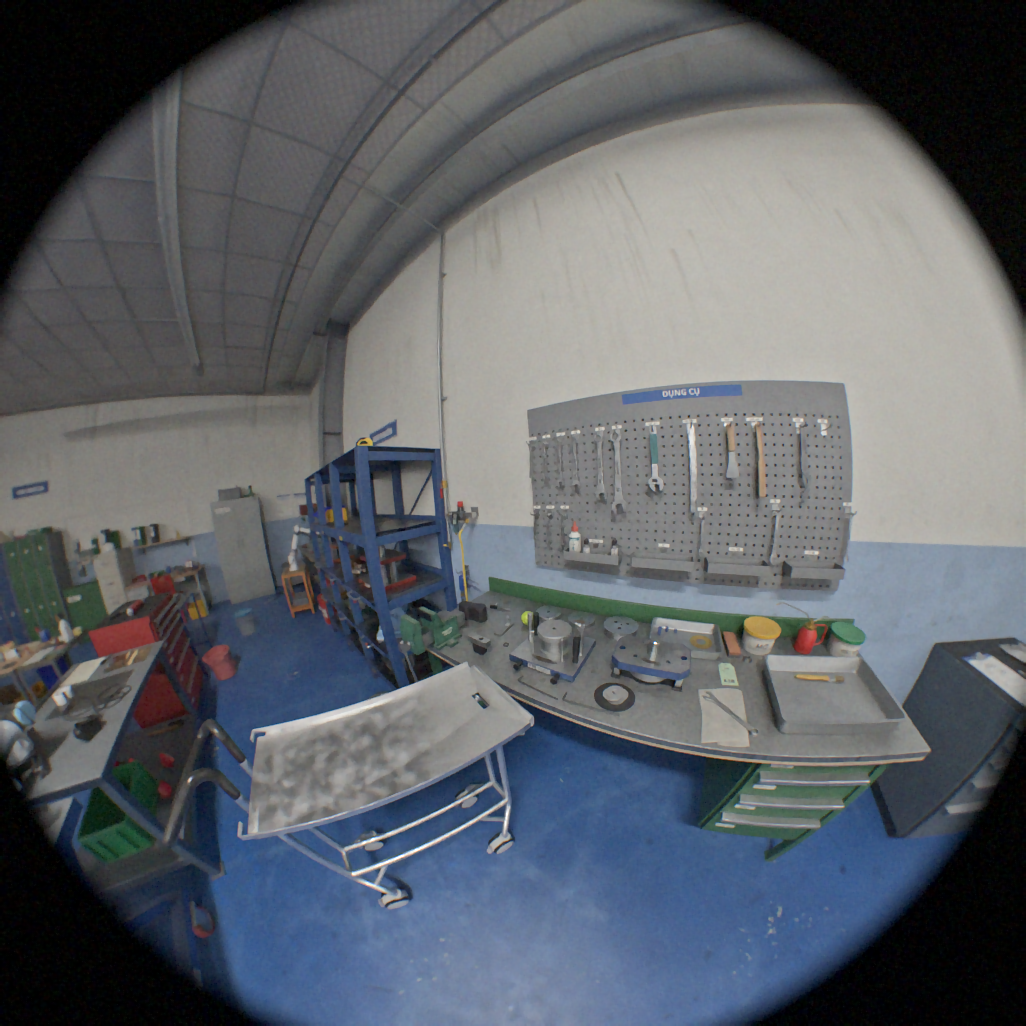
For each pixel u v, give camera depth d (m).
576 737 1.202
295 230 0.817
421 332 1.640
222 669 1.244
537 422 1.181
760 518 0.667
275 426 3.568
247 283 1.053
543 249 0.957
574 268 0.901
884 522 0.308
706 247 0.516
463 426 1.504
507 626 1.101
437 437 1.664
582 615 1.116
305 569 2.887
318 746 0.400
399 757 0.425
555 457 1.156
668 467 0.866
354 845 0.383
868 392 0.281
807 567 0.547
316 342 2.775
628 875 0.350
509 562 1.447
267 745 0.342
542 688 0.711
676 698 0.554
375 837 0.442
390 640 1.345
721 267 0.519
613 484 1.015
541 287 1.030
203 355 1.551
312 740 0.412
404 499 2.026
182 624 1.031
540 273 1.010
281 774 0.282
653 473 0.873
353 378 2.498
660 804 0.642
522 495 1.325
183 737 0.446
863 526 0.381
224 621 2.194
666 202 0.508
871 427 0.306
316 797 0.263
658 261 0.669
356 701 1.478
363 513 1.224
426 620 0.957
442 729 0.526
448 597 1.757
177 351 1.171
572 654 0.781
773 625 0.601
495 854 0.535
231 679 1.283
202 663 1.300
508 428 1.311
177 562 2.105
